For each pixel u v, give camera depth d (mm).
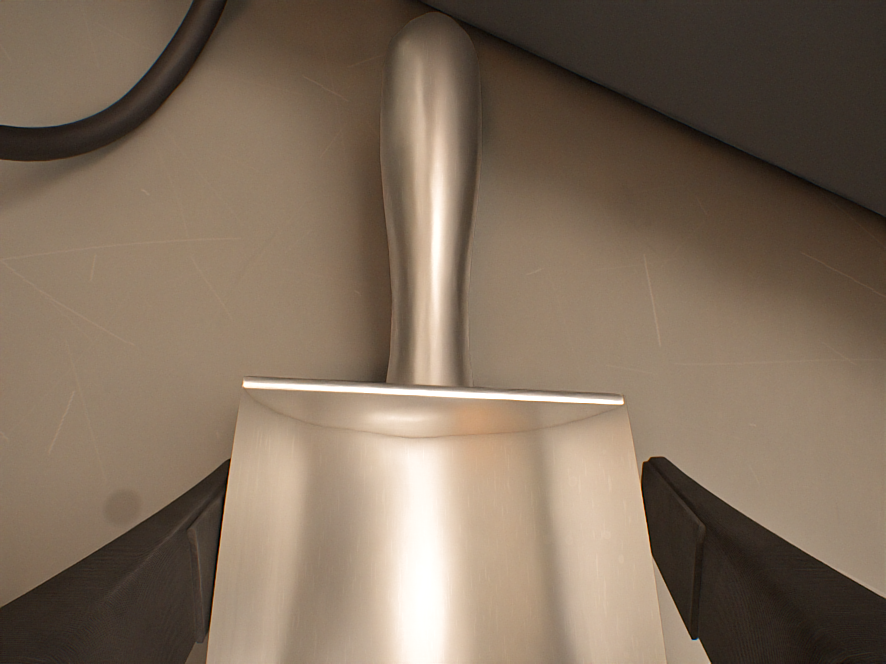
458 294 151
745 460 169
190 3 210
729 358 177
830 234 191
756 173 197
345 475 153
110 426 166
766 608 89
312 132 196
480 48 209
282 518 140
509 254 185
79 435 165
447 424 155
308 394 133
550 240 187
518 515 156
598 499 147
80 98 197
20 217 184
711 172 197
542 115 201
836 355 179
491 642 148
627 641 136
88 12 208
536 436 160
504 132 199
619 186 194
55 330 173
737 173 197
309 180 191
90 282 178
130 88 199
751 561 96
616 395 145
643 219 191
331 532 147
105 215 185
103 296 177
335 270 182
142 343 173
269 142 194
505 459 160
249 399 132
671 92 180
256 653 128
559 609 146
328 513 148
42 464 162
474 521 157
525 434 161
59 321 174
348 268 182
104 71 201
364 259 183
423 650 149
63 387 168
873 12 139
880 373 178
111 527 158
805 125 168
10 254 180
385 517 155
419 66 159
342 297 179
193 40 195
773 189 195
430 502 159
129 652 89
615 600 139
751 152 183
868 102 155
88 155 191
